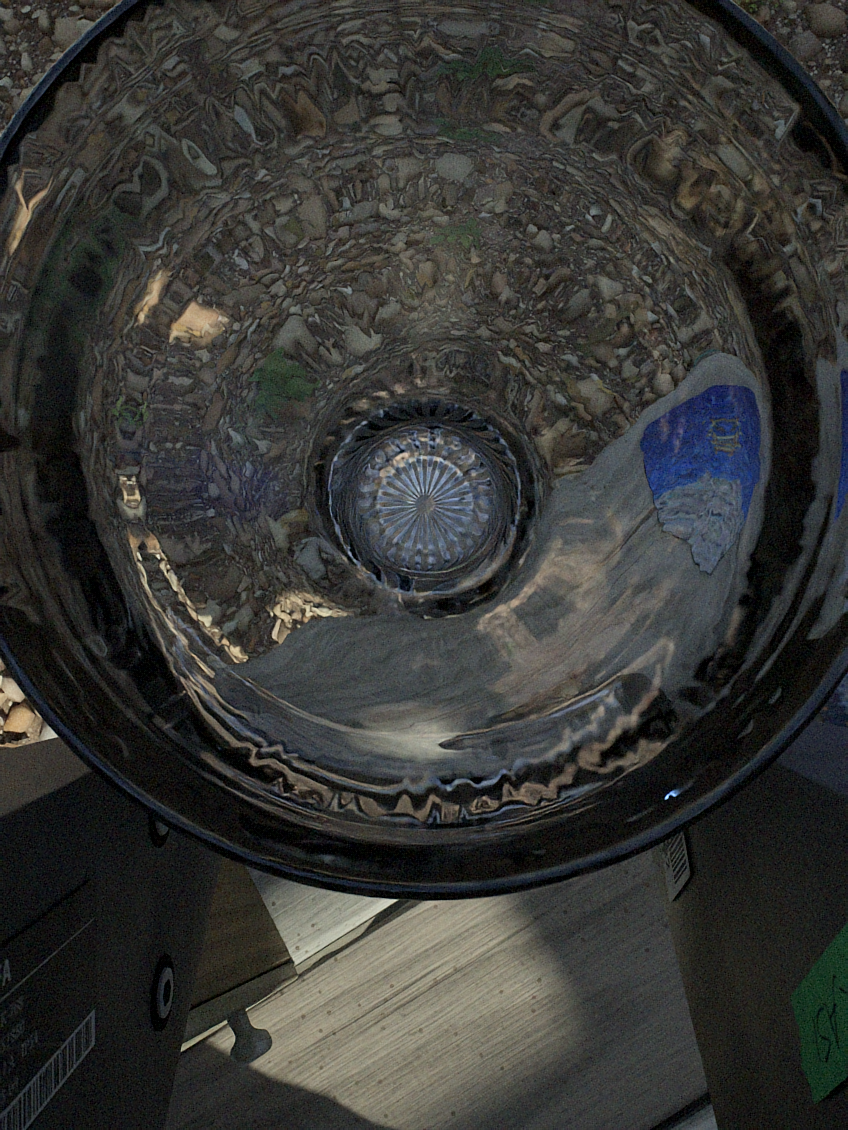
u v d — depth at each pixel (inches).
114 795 3.45
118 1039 3.42
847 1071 2.55
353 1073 15.45
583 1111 14.69
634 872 15.50
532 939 15.51
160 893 3.97
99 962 3.26
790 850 2.98
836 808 2.62
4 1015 2.53
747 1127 3.48
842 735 3.63
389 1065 15.38
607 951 15.25
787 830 3.01
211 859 4.84
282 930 16.28
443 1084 15.16
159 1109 3.87
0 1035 2.50
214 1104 15.71
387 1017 15.59
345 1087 15.41
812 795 2.79
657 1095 14.57
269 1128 15.45
